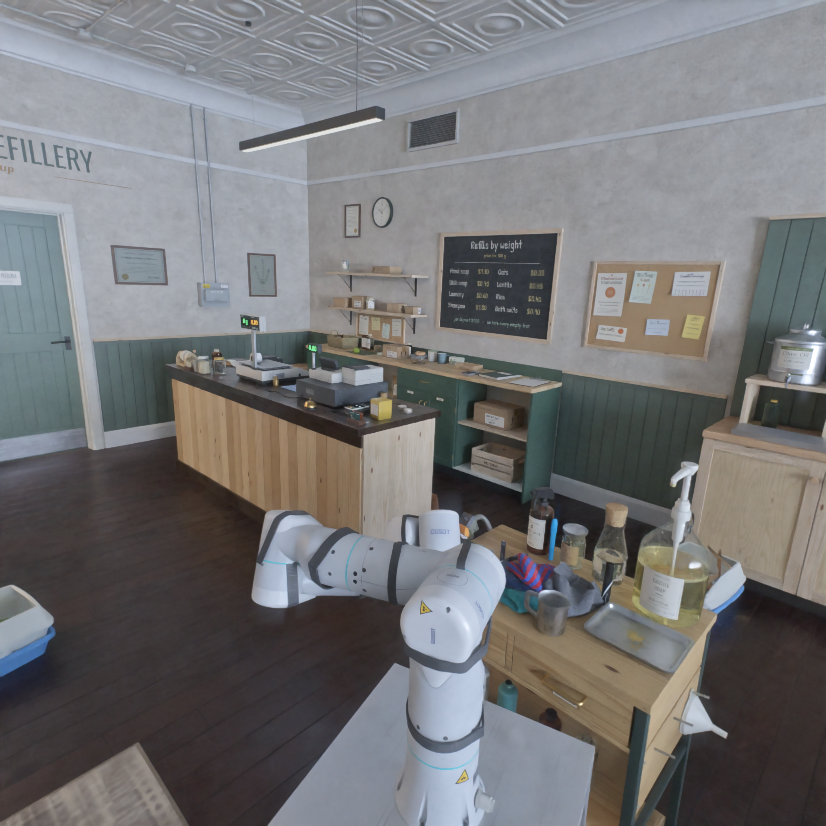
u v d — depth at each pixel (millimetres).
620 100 3589
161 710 2114
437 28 3645
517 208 4234
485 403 4409
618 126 3621
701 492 3125
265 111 5433
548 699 1295
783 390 3183
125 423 5122
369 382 3282
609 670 1202
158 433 5356
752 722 2179
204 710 2118
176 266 5176
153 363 5193
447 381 4450
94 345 4803
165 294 5154
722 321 3373
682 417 3615
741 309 3293
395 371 5466
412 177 4932
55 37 4095
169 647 2454
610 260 3791
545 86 3927
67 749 1947
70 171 4447
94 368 4849
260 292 5851
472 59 4092
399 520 1325
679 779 1553
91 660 2367
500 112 4209
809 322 3051
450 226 4718
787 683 2401
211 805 1758
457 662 786
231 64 4427
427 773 869
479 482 4475
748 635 2708
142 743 1972
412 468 3092
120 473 4450
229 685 2243
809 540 2807
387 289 5395
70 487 4144
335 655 2432
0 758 1913
